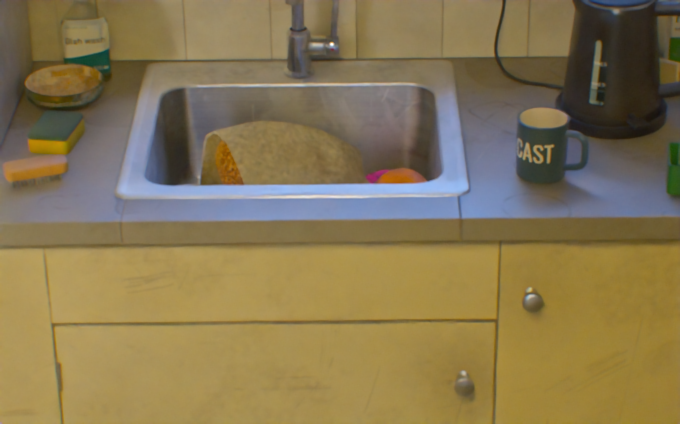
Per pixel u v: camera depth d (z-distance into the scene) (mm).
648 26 2752
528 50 3085
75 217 2582
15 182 2663
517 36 3073
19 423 2768
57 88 2960
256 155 2794
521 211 2589
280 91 2998
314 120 3020
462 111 2898
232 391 2743
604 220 2575
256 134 2819
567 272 2645
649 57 2773
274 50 3082
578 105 2810
